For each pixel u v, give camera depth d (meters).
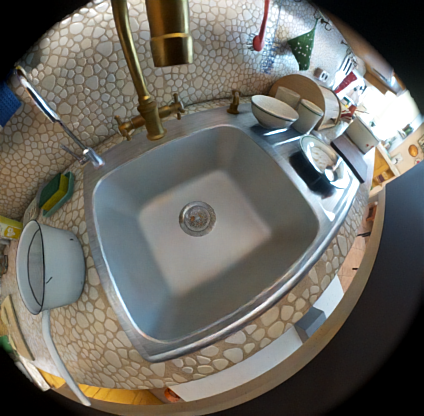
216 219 0.376
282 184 0.236
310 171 0.225
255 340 0.121
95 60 0.082
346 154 0.241
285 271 0.156
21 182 0.135
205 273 0.322
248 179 0.336
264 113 0.212
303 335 0.472
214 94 0.307
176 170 0.331
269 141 0.253
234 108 0.270
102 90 0.152
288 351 0.498
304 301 0.137
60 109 0.117
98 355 0.095
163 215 0.381
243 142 0.276
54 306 0.080
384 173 0.644
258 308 0.136
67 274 0.112
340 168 0.209
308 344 0.118
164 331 0.145
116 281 0.156
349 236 0.169
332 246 0.165
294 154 0.241
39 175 0.180
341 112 0.261
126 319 0.129
